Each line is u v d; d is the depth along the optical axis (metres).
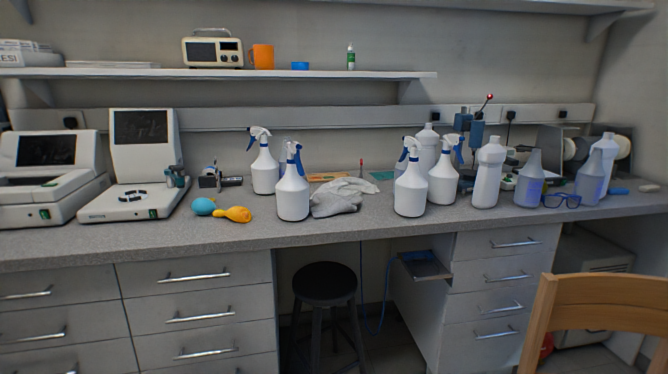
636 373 1.535
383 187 1.350
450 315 1.228
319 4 1.329
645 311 0.936
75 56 1.220
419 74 1.280
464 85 1.566
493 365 1.370
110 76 1.117
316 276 1.300
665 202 1.223
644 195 1.292
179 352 1.042
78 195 1.059
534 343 0.961
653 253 1.449
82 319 0.941
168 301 0.978
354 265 1.768
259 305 1.046
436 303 1.287
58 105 1.259
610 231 1.632
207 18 1.266
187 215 1.069
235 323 1.050
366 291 1.840
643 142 1.500
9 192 0.920
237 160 1.463
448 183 1.131
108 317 0.955
